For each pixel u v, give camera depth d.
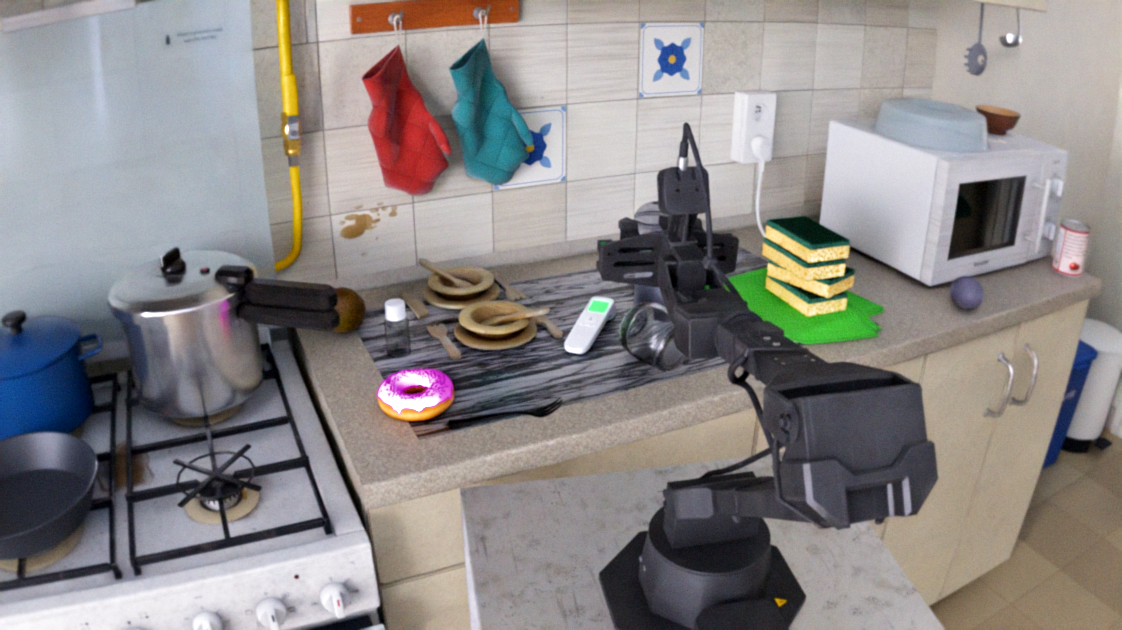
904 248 1.569
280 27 1.253
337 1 1.307
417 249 1.547
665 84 1.636
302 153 1.384
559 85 1.541
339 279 1.501
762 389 1.221
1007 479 1.760
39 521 0.898
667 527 0.816
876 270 1.628
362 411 1.146
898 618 0.805
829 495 0.490
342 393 1.189
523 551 0.921
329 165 1.414
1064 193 2.430
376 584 0.996
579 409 1.156
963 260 1.543
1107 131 2.441
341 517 1.009
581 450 1.114
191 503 1.023
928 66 1.931
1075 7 2.136
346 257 1.492
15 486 0.957
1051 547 2.125
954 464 1.608
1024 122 2.200
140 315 1.060
